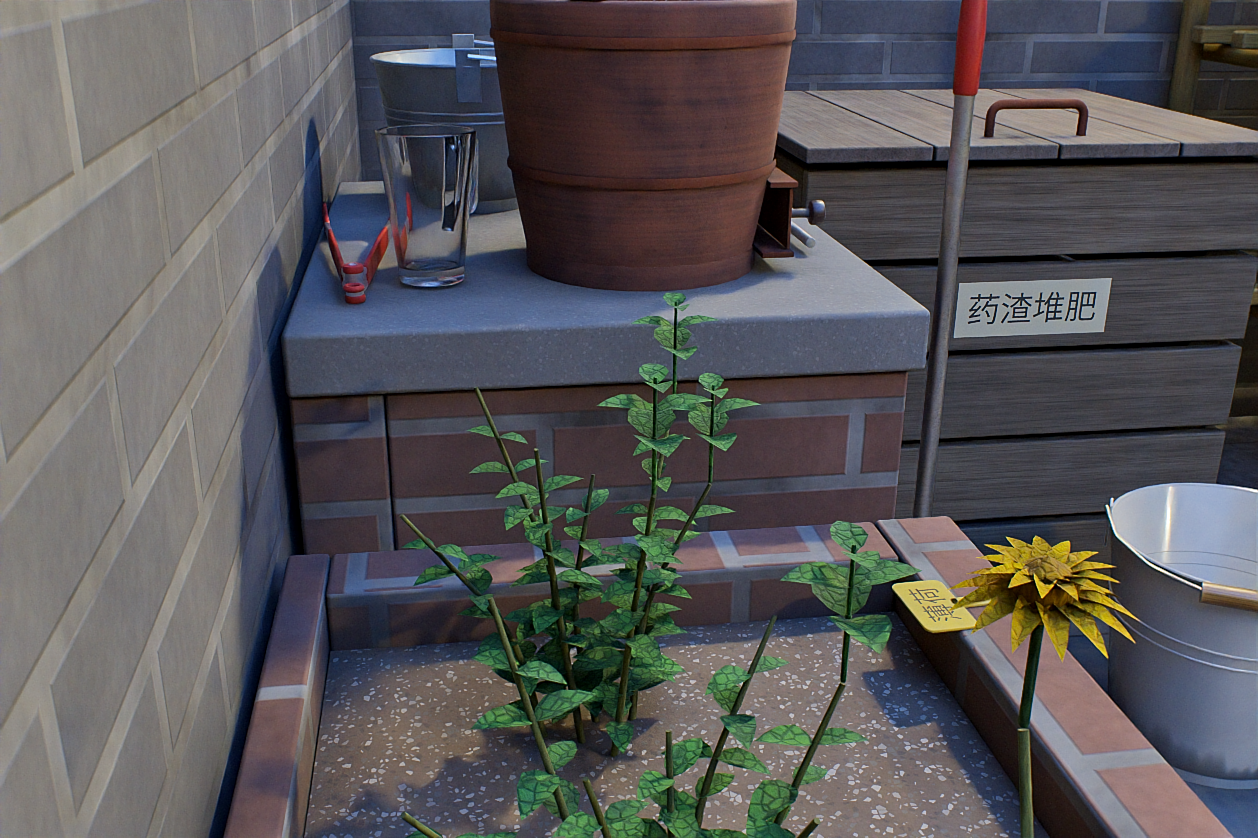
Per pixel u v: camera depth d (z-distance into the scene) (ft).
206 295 2.217
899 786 2.295
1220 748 4.354
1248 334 7.699
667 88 3.012
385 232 3.580
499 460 3.127
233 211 2.540
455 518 3.168
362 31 6.313
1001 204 4.850
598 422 3.128
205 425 2.154
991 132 4.888
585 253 3.259
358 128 6.475
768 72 3.149
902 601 2.655
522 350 2.996
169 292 1.924
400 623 2.738
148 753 1.665
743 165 3.213
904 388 3.218
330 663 2.687
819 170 4.724
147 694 1.676
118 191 1.649
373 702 2.538
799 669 2.667
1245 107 7.150
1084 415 5.249
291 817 2.051
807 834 1.315
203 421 2.138
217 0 2.463
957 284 4.946
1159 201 4.941
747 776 2.327
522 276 3.402
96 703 1.443
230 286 2.465
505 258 3.592
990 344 5.064
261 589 2.668
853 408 3.217
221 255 2.382
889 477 3.307
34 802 1.222
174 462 1.904
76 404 1.423
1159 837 1.962
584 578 2.298
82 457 1.436
